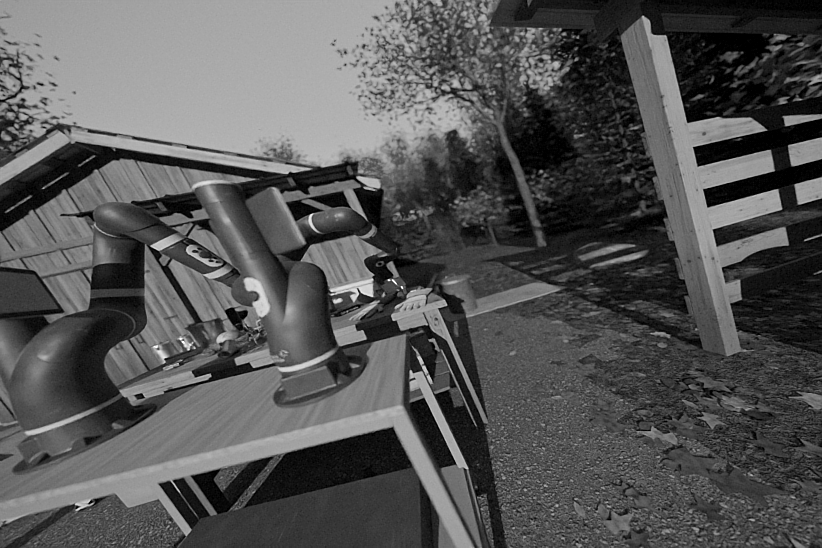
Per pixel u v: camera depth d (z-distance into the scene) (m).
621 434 0.901
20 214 2.745
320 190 2.236
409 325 1.036
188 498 0.931
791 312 1.364
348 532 0.615
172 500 0.794
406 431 0.410
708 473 0.716
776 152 1.210
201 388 0.723
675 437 0.839
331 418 0.415
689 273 1.153
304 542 0.617
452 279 2.809
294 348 0.502
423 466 0.421
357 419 0.404
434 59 6.363
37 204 2.765
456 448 0.791
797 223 1.276
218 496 0.988
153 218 0.694
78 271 2.883
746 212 1.212
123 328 0.634
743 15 1.181
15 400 0.500
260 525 0.690
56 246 2.806
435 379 1.238
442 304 1.004
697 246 1.080
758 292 1.274
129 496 1.130
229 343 0.946
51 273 2.828
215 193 0.476
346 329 0.948
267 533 0.663
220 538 0.681
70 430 0.525
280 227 0.497
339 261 3.366
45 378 0.509
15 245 2.762
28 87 5.523
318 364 0.517
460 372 1.073
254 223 0.514
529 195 7.391
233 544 0.656
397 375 0.508
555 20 1.177
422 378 0.750
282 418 0.453
